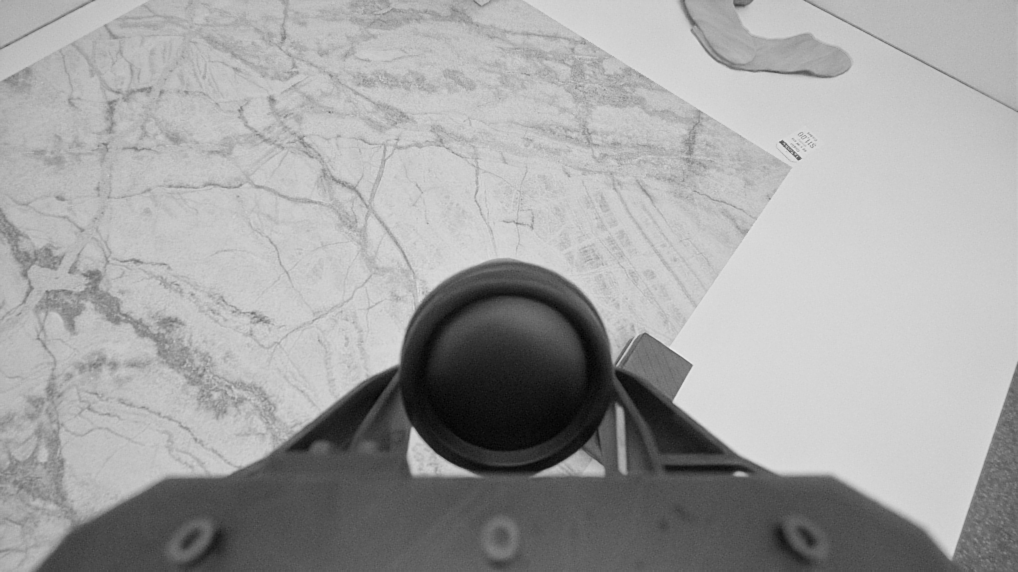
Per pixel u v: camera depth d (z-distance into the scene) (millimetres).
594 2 538
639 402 110
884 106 492
